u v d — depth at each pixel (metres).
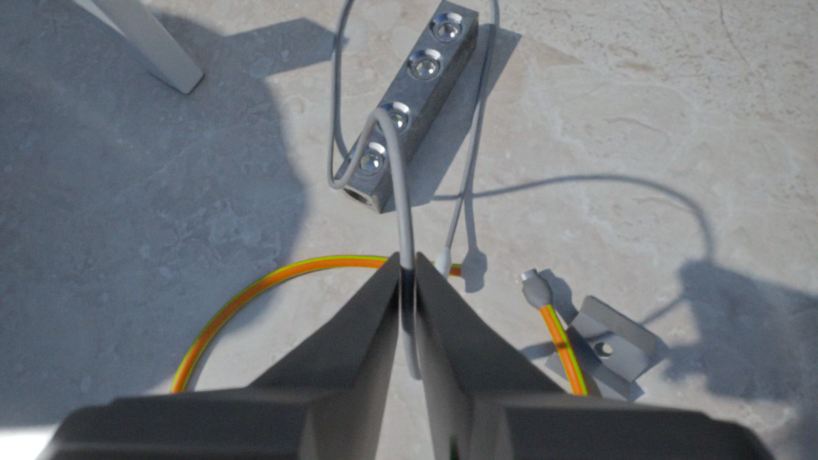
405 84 0.276
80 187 0.319
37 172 0.327
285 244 0.289
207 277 0.289
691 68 0.291
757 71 0.285
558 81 0.300
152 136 0.324
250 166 0.308
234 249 0.293
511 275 0.268
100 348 0.284
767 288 0.249
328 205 0.294
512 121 0.295
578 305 0.258
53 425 0.274
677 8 0.305
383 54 0.321
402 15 0.329
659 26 0.302
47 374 0.283
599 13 0.310
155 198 0.310
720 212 0.264
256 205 0.300
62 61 0.354
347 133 0.307
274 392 0.061
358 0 0.337
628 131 0.284
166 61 0.300
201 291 0.287
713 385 0.239
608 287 0.259
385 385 0.104
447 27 0.290
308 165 0.303
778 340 0.242
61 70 0.351
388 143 0.123
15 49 0.363
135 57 0.316
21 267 0.307
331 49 0.328
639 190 0.273
